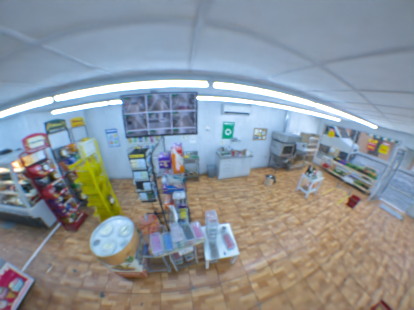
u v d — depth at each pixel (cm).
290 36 26.7
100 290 90.7
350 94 62.1
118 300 87.2
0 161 70.1
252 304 96.6
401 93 26.0
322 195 293.2
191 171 390.9
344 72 36.5
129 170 365.8
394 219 139.7
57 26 13.4
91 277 101.5
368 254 105.7
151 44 36.6
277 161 420.7
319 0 11.4
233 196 320.1
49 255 100.1
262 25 24.8
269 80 83.9
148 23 23.9
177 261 134.7
